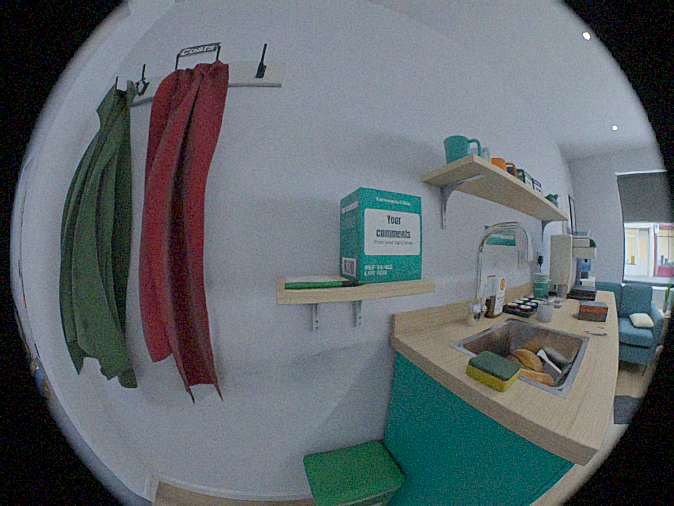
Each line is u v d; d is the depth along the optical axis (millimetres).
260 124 418
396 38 544
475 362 287
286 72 426
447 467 235
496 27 414
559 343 323
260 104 414
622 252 756
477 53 713
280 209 444
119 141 224
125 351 241
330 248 482
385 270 373
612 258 935
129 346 309
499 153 722
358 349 511
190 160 290
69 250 144
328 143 473
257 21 368
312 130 459
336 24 461
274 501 399
